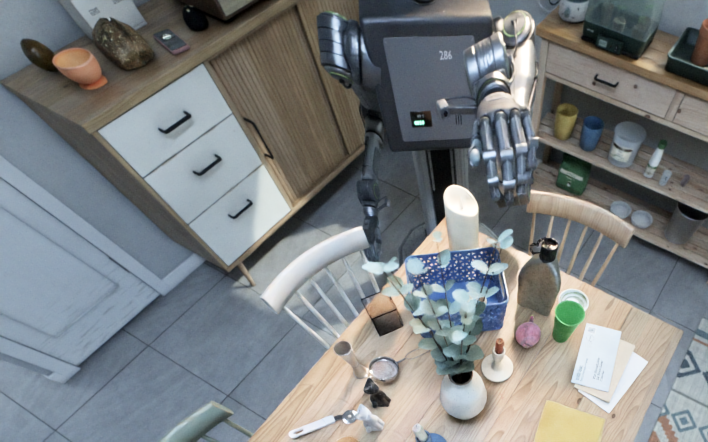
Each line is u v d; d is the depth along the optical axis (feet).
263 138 4.917
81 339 5.197
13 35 3.505
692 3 4.333
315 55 4.905
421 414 2.705
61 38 3.753
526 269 2.641
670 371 5.740
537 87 5.150
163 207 4.290
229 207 4.905
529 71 2.769
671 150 5.735
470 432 2.672
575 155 5.691
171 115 3.909
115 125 3.581
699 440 5.341
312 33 4.732
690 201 5.399
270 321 5.750
